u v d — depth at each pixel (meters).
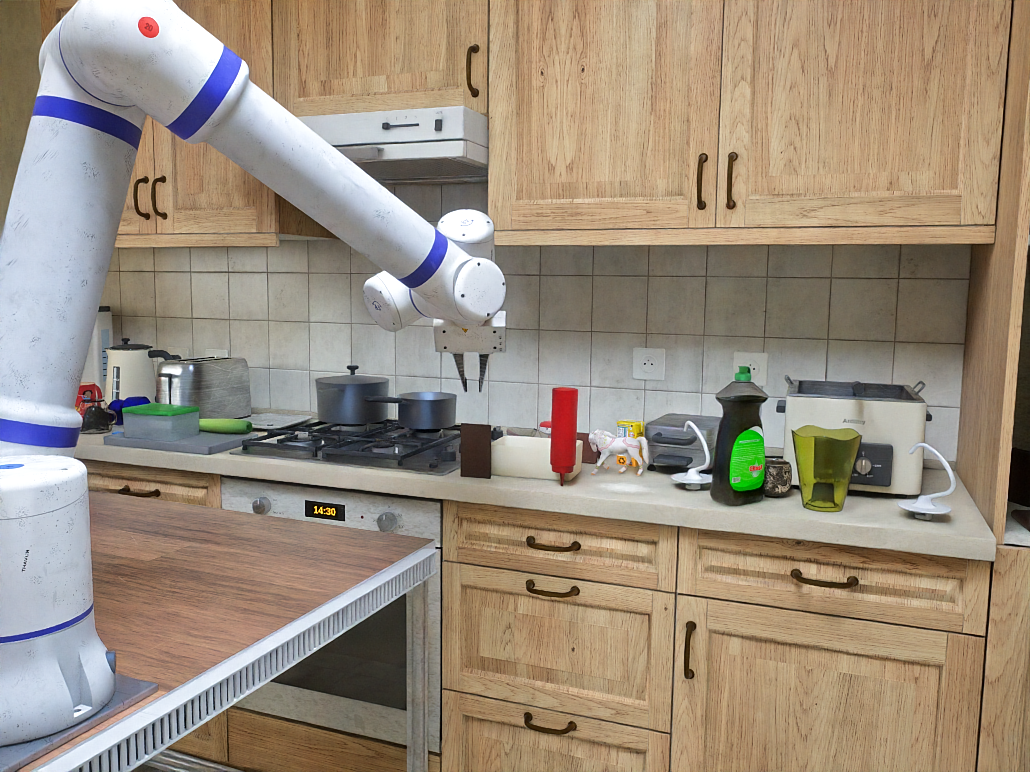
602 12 1.887
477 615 1.884
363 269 2.546
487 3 1.979
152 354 2.646
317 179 1.154
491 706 1.892
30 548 0.924
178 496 2.153
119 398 2.599
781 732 1.667
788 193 1.793
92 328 1.148
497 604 1.864
